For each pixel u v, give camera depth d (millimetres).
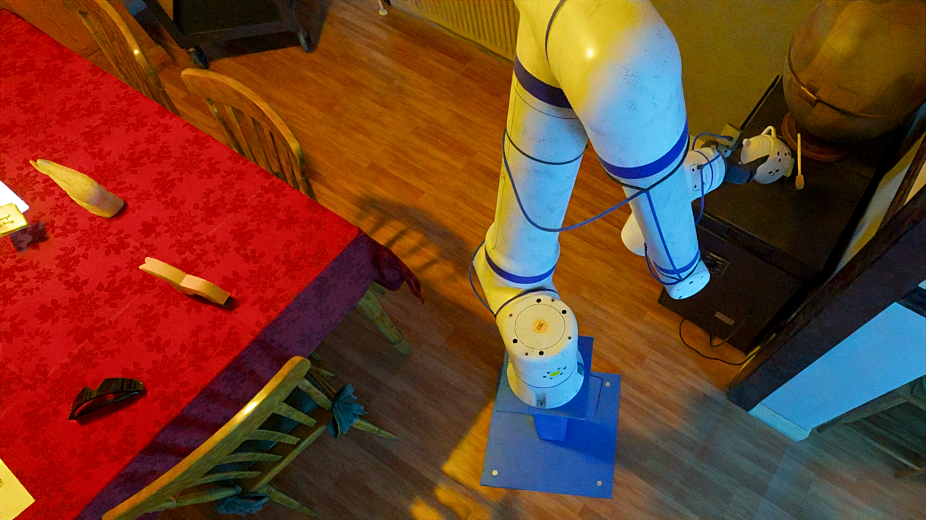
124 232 1257
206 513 1710
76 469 1039
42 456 1047
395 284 1549
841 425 1759
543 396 1186
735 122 2097
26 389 1099
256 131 1438
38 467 1038
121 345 1144
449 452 1815
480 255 1089
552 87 637
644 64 495
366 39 2603
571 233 2191
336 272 1285
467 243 2154
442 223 2188
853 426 1743
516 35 2223
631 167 620
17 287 1190
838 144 1500
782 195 1454
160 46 2418
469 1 2220
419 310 2026
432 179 2277
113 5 2203
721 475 1817
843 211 1439
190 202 1298
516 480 1774
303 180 1420
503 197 851
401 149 2336
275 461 1356
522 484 1769
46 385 1104
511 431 1839
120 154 1348
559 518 1742
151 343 1149
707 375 1961
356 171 2279
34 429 1067
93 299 1185
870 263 1013
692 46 1932
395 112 2421
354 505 1736
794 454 1855
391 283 1535
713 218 1436
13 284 1193
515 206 841
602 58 495
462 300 2050
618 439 1854
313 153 2310
